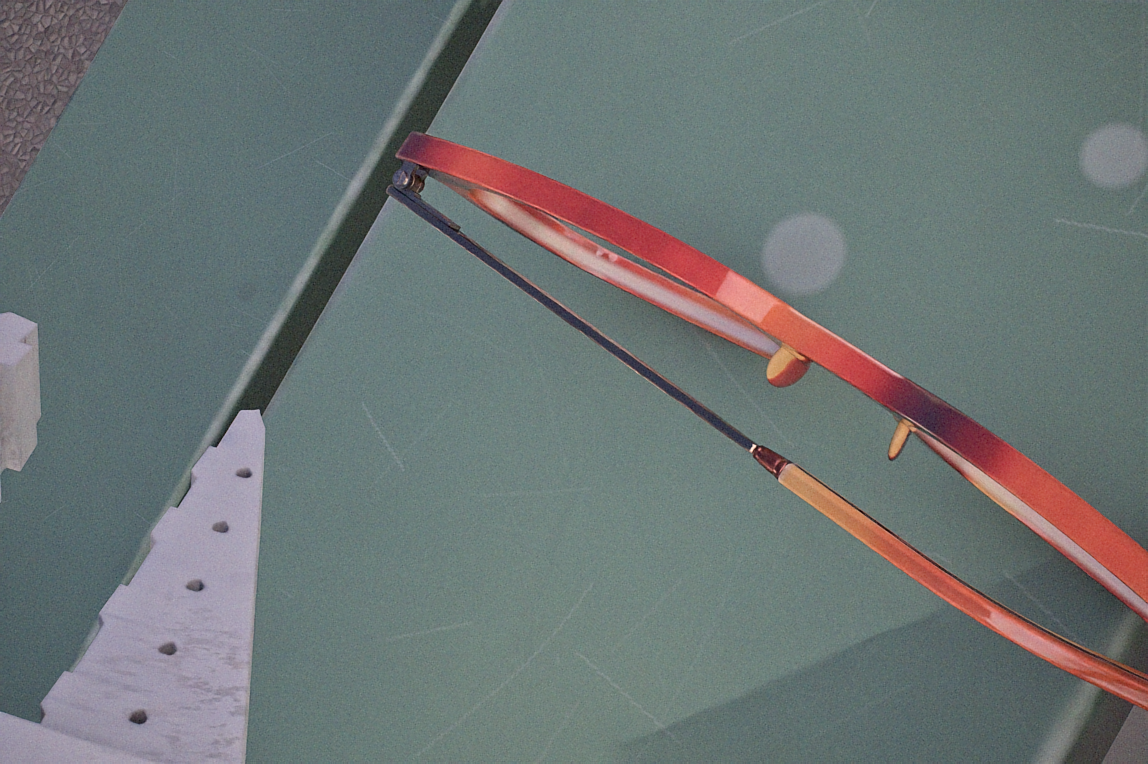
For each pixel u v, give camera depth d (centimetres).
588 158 31.9
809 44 31.1
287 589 32.0
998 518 28.3
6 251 72.3
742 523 29.6
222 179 69.7
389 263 32.8
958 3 30.4
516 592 30.6
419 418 31.9
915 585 28.5
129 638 20.7
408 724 30.7
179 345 68.7
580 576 30.3
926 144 30.0
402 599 31.2
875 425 29.2
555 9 32.8
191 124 70.8
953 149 29.8
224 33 71.2
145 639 20.8
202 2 71.9
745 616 29.2
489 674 30.4
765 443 29.8
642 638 29.7
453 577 31.0
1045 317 28.7
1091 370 28.3
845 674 28.5
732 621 29.3
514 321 31.7
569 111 32.3
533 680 30.1
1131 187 28.8
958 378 29.0
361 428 32.2
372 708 30.9
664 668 29.5
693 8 31.9
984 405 28.7
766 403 29.9
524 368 31.4
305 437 32.5
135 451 68.3
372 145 67.9
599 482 30.5
